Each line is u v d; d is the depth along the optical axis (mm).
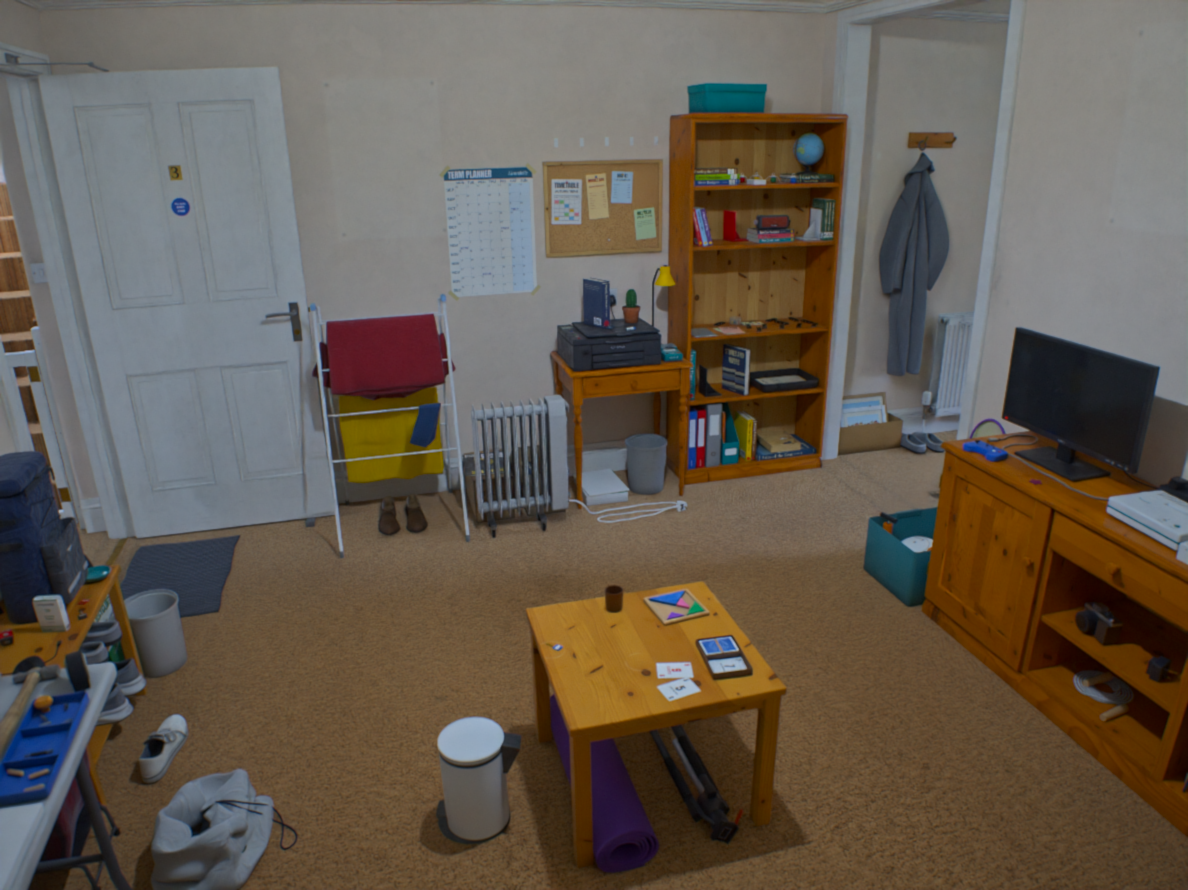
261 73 3311
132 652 2661
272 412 3794
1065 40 2639
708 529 3837
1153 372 2271
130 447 3673
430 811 2239
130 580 3450
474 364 4147
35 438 4091
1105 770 2306
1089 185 2628
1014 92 2878
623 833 1997
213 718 2613
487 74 3703
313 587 3395
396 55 3579
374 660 2909
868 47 3890
